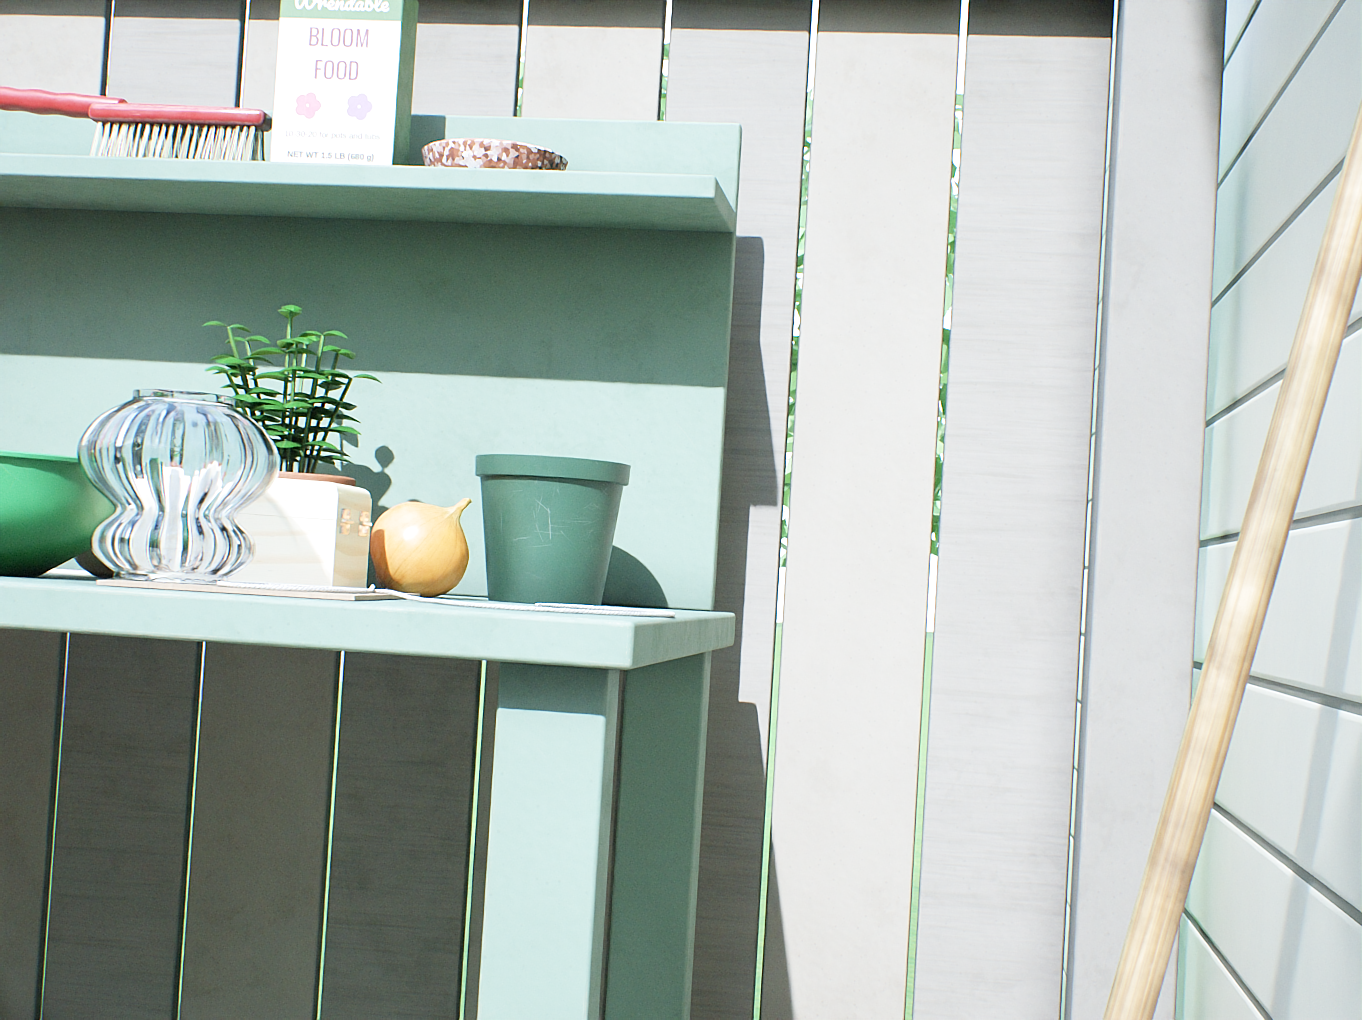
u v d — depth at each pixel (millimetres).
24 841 1916
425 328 1773
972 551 1803
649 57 1864
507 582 1576
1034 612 1793
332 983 1868
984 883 1789
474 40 1889
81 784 1910
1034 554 1796
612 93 1868
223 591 1249
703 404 1736
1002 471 1803
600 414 1748
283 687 1887
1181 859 950
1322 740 1253
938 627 1804
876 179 1830
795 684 1820
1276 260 1542
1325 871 1220
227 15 1924
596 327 1752
